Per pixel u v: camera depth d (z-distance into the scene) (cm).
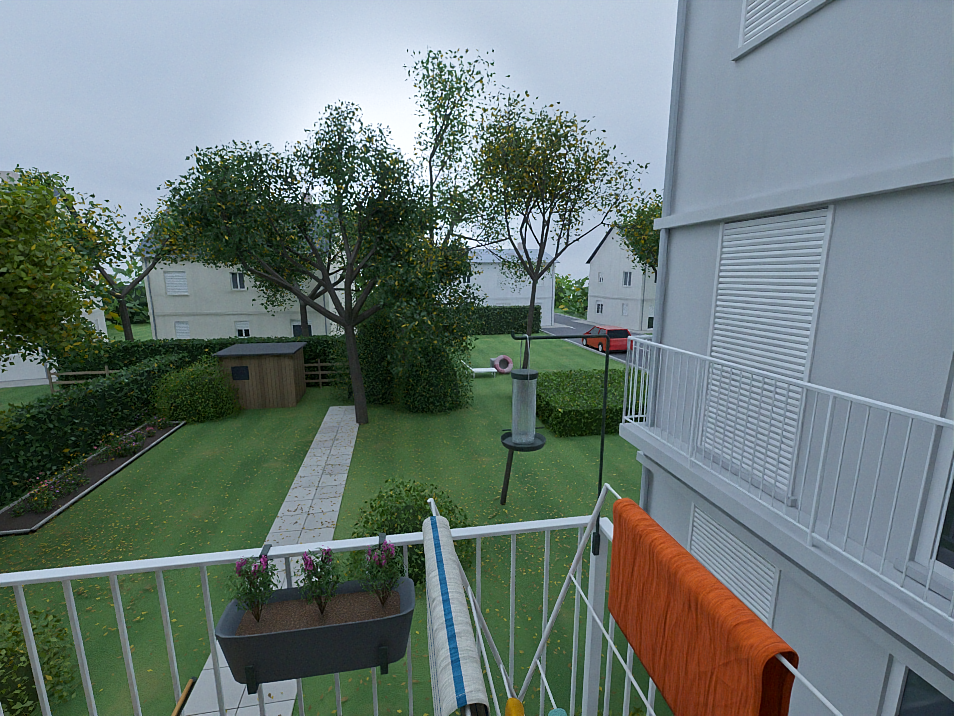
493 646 111.4
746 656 61.8
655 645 85.2
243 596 121.2
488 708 52.7
